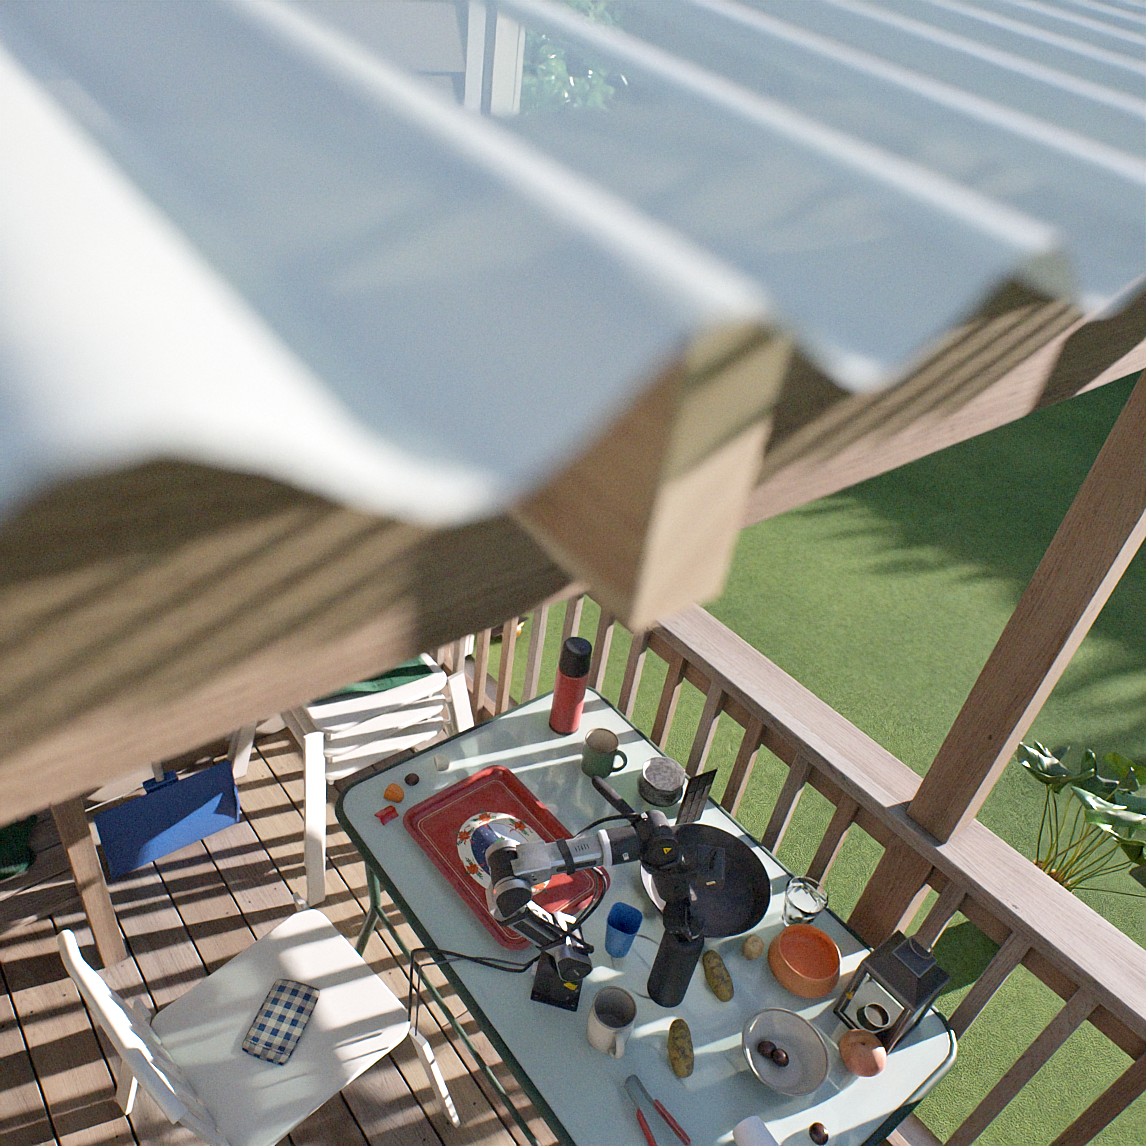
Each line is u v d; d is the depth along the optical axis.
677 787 2.073
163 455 0.337
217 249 0.140
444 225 0.134
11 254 0.095
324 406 0.109
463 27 0.232
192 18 0.188
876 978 1.646
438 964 1.771
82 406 0.078
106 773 0.401
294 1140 2.149
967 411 0.740
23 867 2.286
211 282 0.127
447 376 0.120
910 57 0.296
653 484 0.231
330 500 0.395
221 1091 1.823
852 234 0.164
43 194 0.113
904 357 0.148
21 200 0.107
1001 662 1.503
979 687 1.549
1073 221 0.200
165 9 0.193
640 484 0.235
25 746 0.368
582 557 0.265
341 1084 1.858
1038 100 0.272
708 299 0.115
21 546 0.323
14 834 2.351
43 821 2.433
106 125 0.170
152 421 0.077
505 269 0.126
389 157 0.146
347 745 2.451
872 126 0.231
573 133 0.200
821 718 1.944
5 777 0.370
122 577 0.354
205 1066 1.858
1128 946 1.573
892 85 0.236
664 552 0.247
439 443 0.112
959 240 0.157
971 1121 1.858
